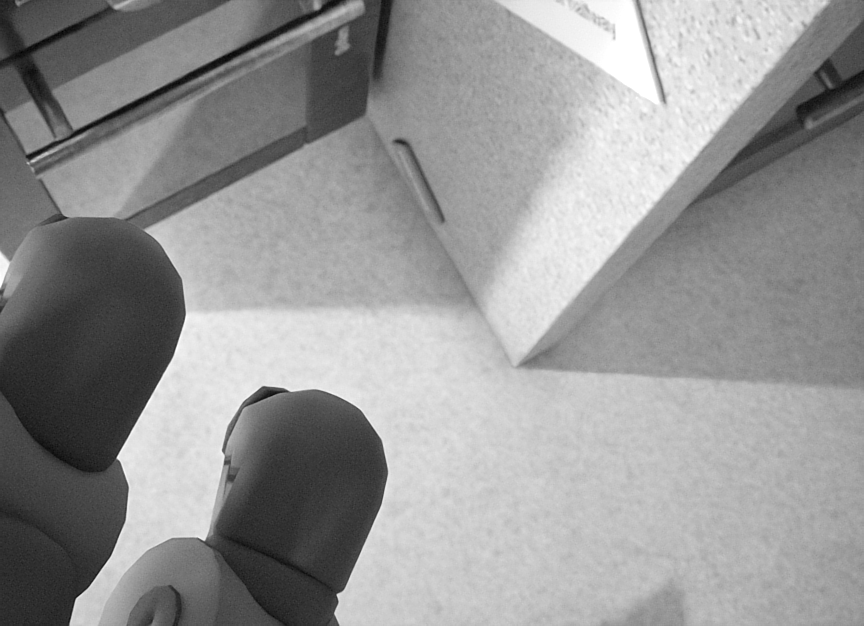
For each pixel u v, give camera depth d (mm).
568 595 1087
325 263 1118
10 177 808
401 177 1133
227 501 202
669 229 1140
